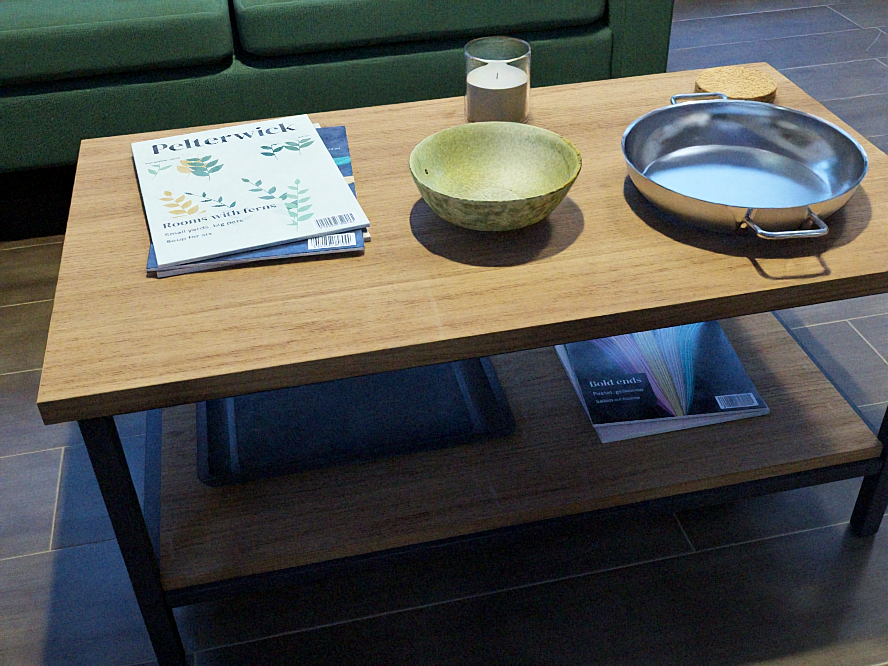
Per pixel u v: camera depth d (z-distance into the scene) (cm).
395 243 98.1
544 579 116.4
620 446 113.0
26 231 184.5
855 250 95.0
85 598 115.8
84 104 165.1
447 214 95.4
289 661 108.3
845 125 117.0
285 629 111.6
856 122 213.1
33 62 158.6
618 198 104.3
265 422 117.1
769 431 114.4
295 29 164.7
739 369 121.7
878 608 112.0
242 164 109.4
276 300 90.6
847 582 115.0
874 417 137.6
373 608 113.7
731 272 92.5
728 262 93.9
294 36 165.4
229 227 98.5
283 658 108.6
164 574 99.7
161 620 101.2
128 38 159.6
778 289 90.4
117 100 166.0
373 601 114.4
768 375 122.5
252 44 165.2
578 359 124.1
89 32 157.8
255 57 171.4
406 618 112.4
